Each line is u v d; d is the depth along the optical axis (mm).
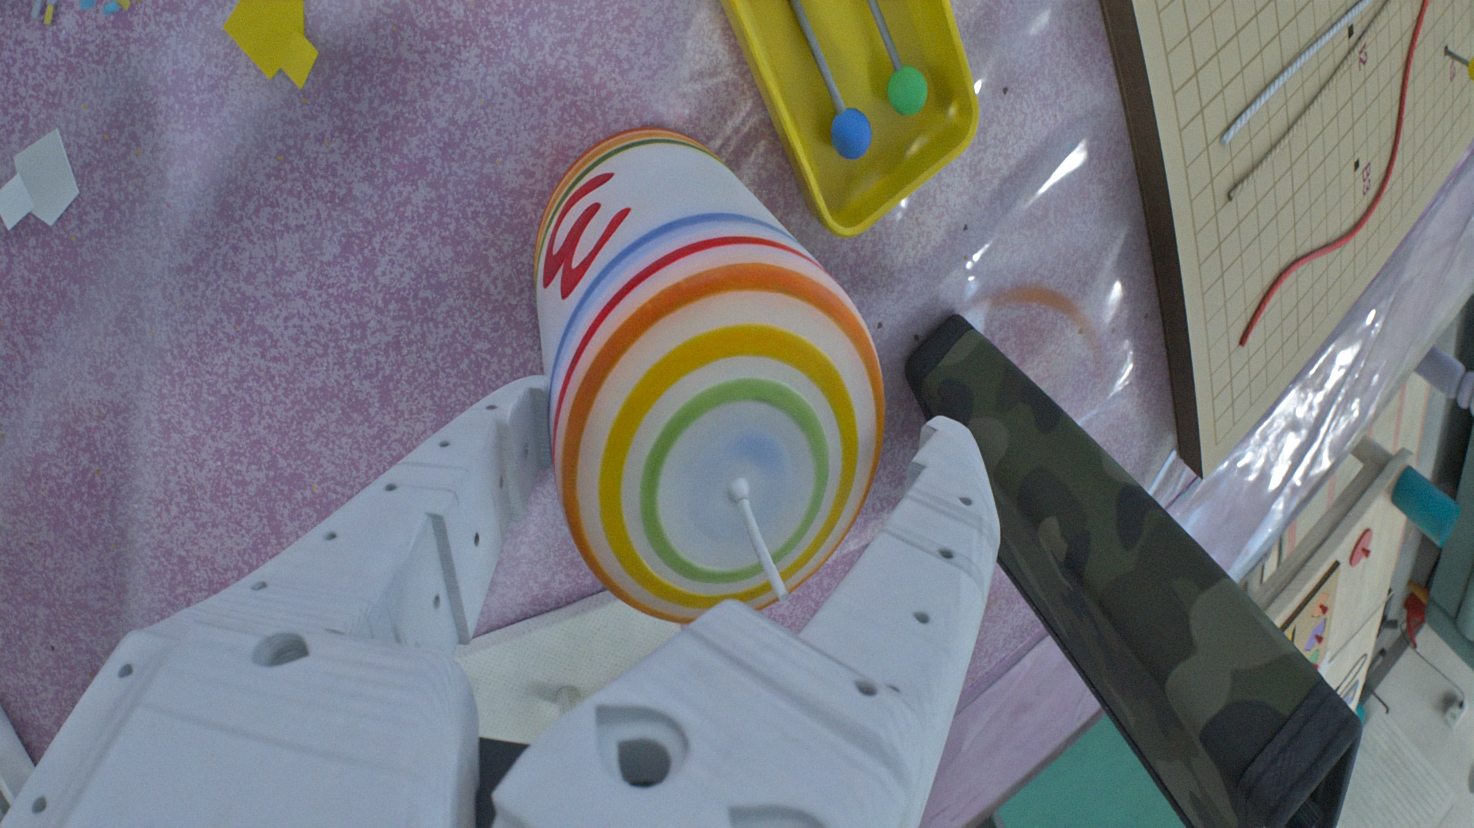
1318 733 86
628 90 146
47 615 148
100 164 117
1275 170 190
